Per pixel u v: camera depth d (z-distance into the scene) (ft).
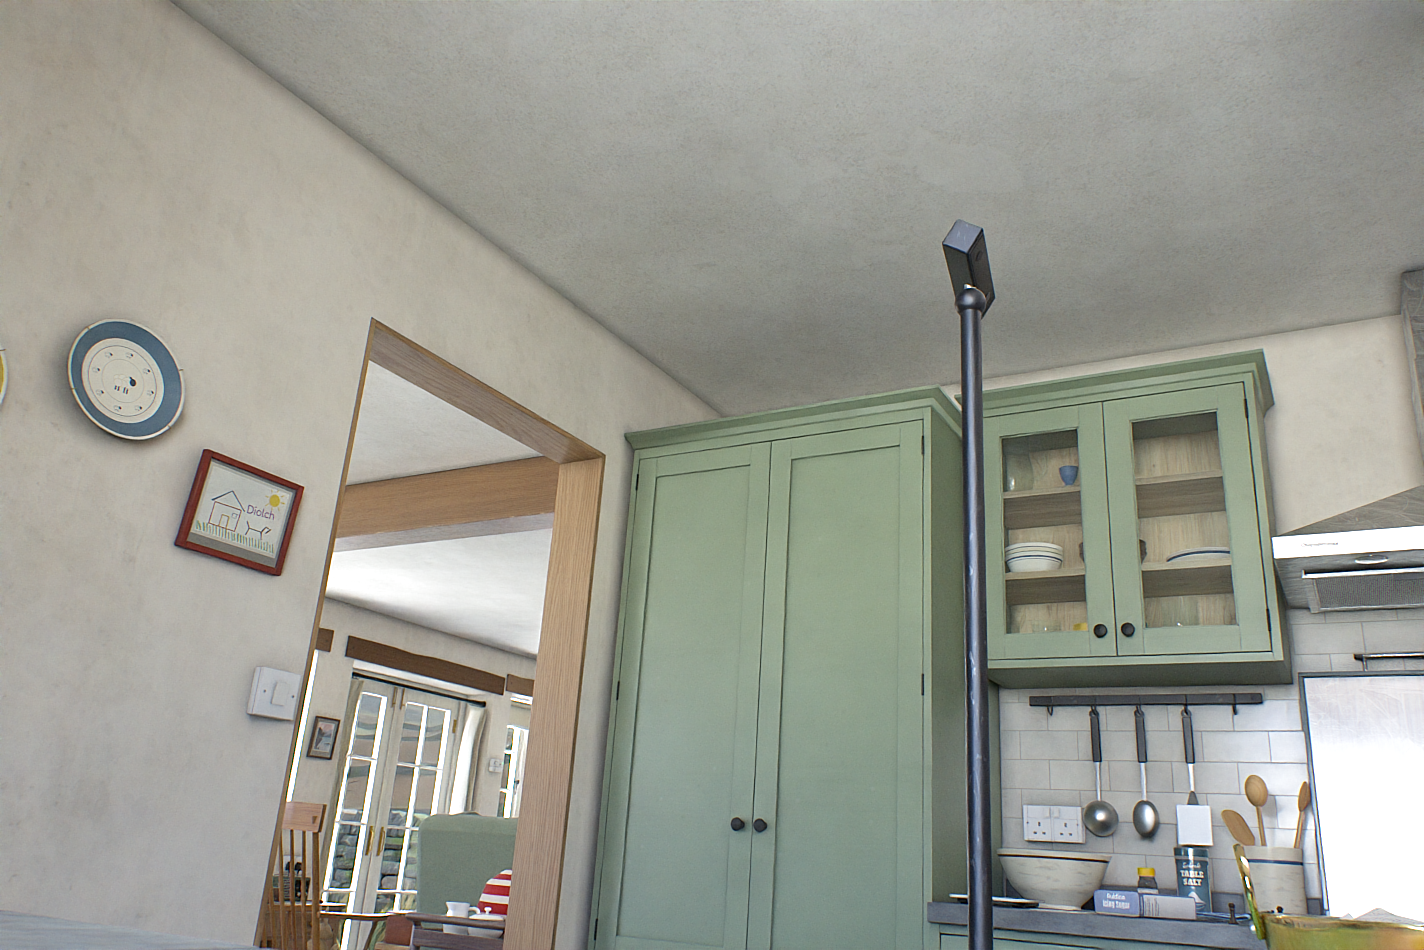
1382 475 8.977
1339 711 8.464
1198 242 8.485
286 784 6.837
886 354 10.651
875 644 8.748
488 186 8.405
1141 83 6.867
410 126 7.767
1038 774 9.528
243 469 6.706
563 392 9.816
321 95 7.508
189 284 6.644
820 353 10.726
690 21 6.619
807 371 11.130
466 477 14.535
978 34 6.563
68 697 5.741
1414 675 8.315
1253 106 6.997
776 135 7.591
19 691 5.534
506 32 6.812
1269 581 8.201
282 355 7.184
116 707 5.957
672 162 7.962
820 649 8.972
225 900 6.387
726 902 8.640
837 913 8.205
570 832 9.197
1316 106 6.959
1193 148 7.427
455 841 12.869
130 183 6.382
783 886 8.479
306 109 7.599
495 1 6.570
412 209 8.401
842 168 7.896
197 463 6.553
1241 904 8.444
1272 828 8.538
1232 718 8.923
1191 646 8.327
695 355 10.952
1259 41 6.467
